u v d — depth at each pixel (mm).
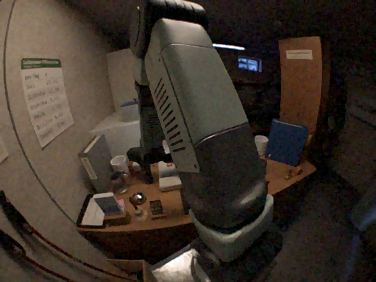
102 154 746
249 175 115
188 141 107
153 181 817
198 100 102
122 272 629
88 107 847
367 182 786
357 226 529
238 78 3029
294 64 717
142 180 836
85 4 393
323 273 420
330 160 1727
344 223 775
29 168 260
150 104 251
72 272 249
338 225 814
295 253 818
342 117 1268
